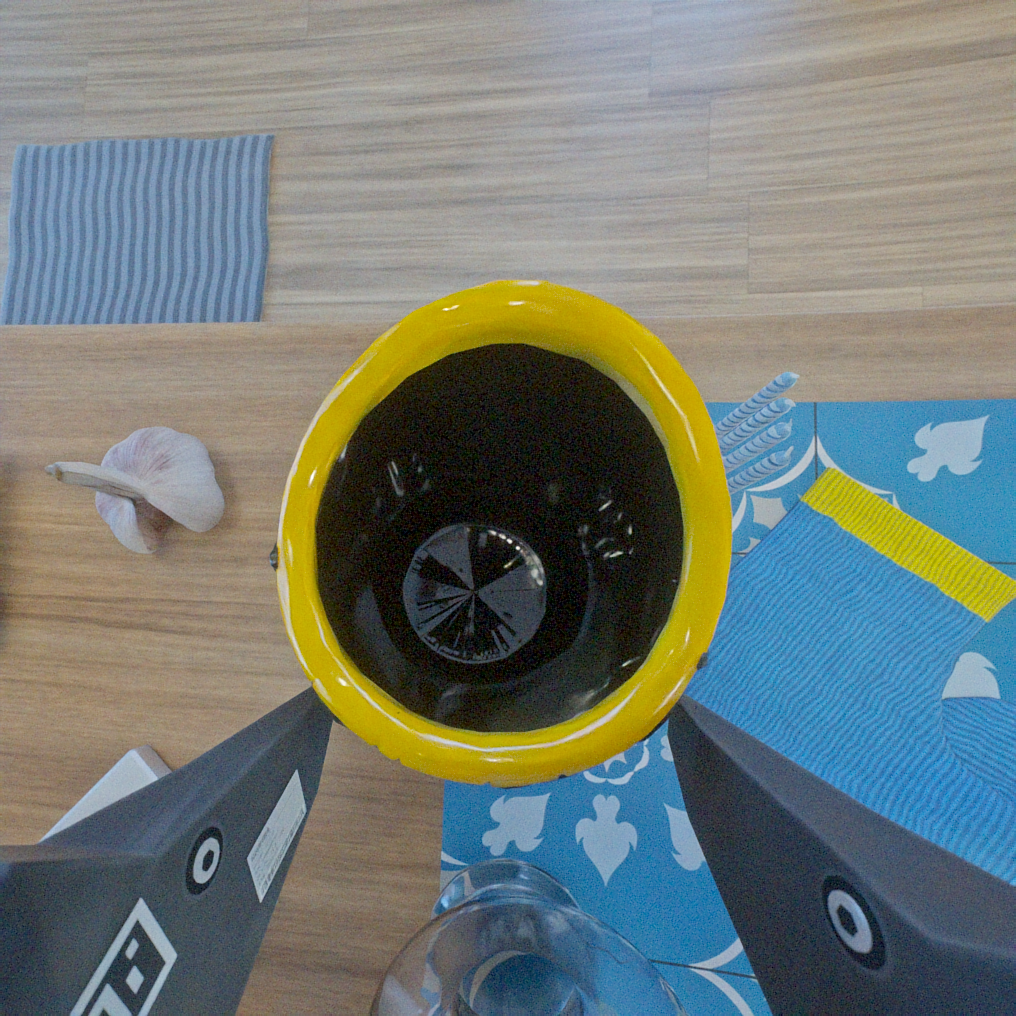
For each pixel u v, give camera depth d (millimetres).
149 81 1400
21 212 1392
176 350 306
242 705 280
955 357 257
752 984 238
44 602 299
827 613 247
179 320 1310
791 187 1174
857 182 1159
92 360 312
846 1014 71
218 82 1376
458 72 1299
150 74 1402
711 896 243
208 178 1343
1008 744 234
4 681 297
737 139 1200
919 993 61
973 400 253
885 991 65
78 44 1437
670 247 1191
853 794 234
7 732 293
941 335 259
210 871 83
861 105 1176
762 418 216
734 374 268
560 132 1251
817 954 74
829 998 73
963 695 240
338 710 95
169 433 268
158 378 306
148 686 287
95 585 297
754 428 224
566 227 1225
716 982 239
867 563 248
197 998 82
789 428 200
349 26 1347
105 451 305
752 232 1174
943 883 65
